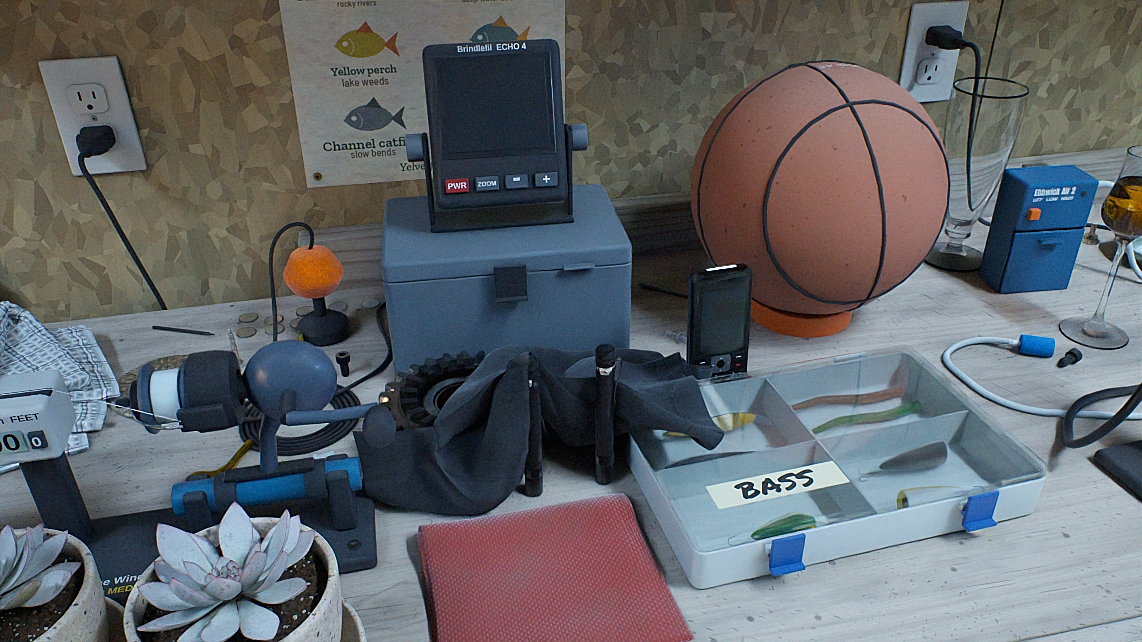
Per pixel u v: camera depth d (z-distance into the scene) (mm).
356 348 887
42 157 891
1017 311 931
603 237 809
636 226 1034
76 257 947
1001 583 617
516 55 771
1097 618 590
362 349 885
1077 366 842
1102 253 1041
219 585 467
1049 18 1054
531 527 653
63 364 807
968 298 955
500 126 781
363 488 692
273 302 866
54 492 614
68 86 859
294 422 557
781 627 588
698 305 747
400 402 722
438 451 678
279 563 469
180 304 998
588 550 640
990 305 942
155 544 644
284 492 626
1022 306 939
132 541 646
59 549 520
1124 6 1068
